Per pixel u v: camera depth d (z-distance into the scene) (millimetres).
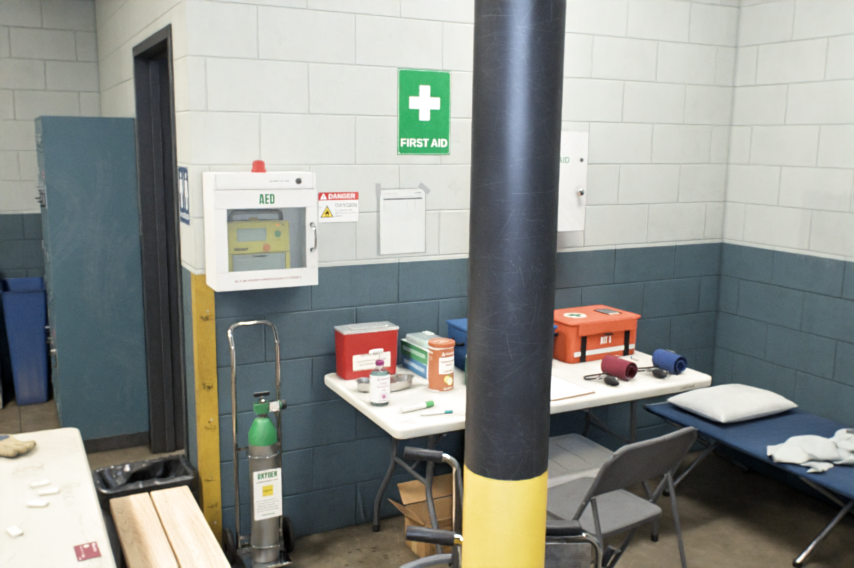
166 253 4394
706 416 3897
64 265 4312
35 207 5660
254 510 3254
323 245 3440
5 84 5458
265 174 3105
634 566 3399
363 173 3471
